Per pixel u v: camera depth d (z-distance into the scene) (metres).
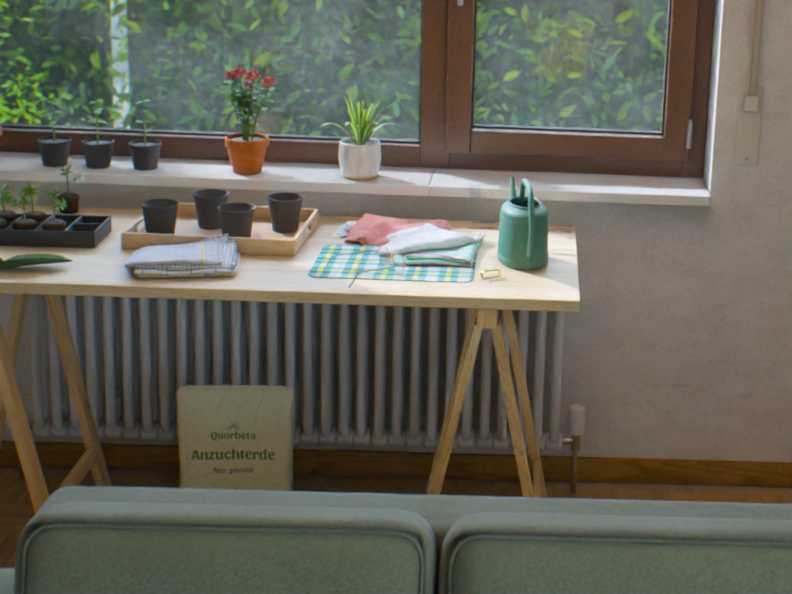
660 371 3.707
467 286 3.023
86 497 2.047
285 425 3.265
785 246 3.640
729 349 3.700
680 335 3.686
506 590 1.895
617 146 3.681
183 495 2.067
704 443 3.760
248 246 3.164
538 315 3.531
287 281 2.997
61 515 1.899
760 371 3.718
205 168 3.577
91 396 3.531
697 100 3.683
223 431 3.248
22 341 3.618
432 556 1.932
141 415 3.678
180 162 3.626
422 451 3.734
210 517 1.912
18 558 1.894
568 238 3.423
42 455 3.681
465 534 1.924
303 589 1.890
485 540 1.920
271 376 3.537
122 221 3.380
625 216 3.604
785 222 3.625
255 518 1.915
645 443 3.754
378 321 3.514
